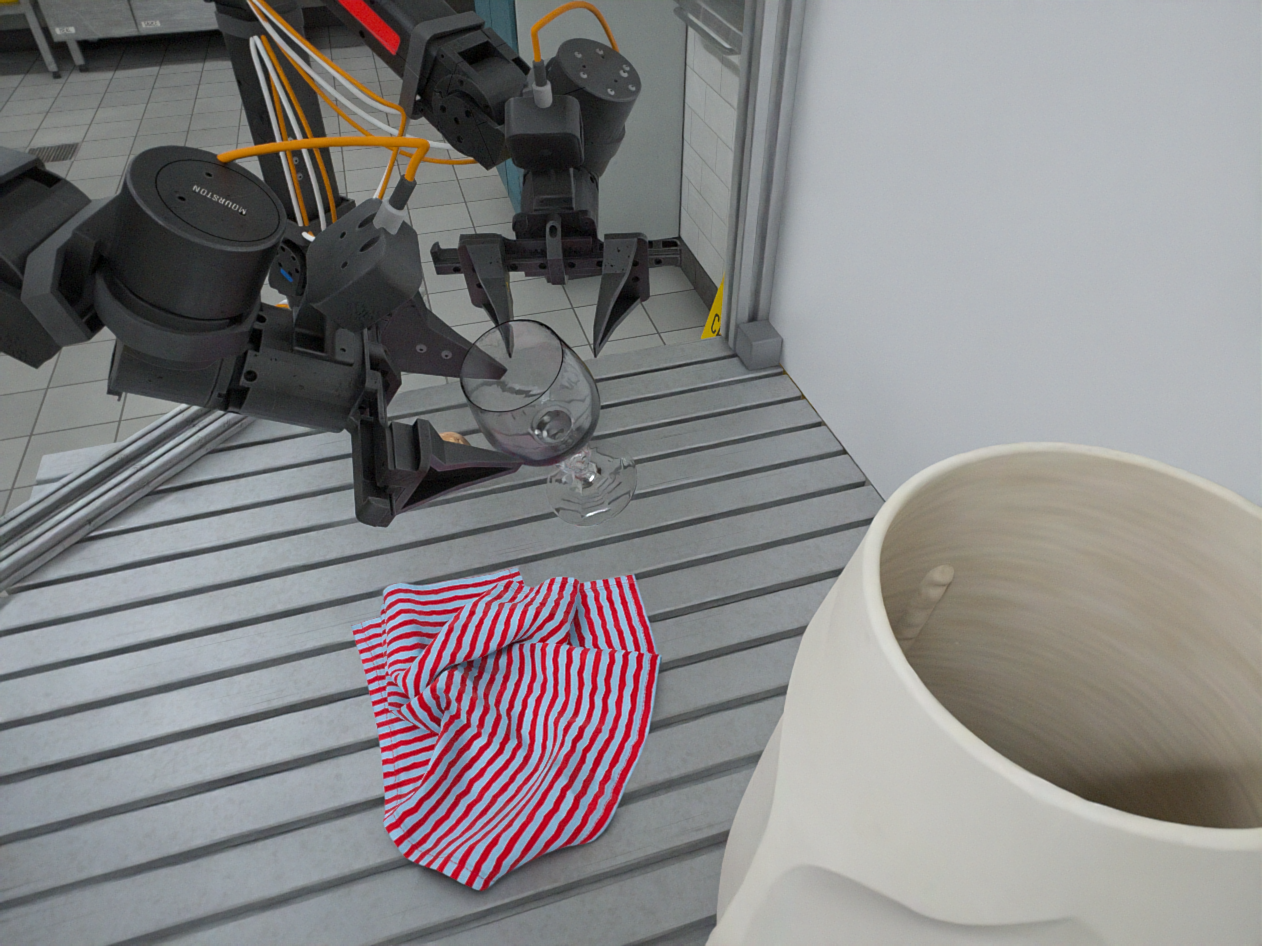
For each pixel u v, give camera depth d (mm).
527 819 543
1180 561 307
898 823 242
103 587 713
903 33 626
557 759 577
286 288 881
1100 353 508
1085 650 375
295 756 600
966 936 251
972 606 385
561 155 567
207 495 795
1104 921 216
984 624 394
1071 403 539
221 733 613
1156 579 321
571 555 739
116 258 360
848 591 269
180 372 398
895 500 280
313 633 678
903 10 621
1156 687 355
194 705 630
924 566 354
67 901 528
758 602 700
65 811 570
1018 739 447
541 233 609
